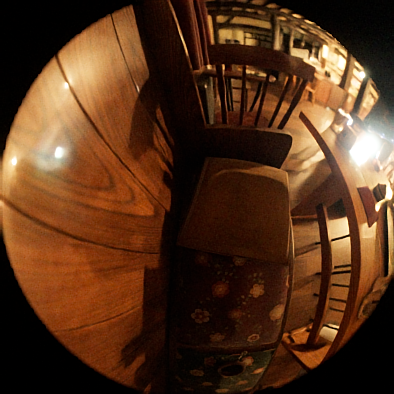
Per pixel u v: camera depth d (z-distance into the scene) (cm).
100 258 12.9
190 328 27.0
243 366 13.4
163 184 36.0
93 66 5.7
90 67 5.3
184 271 38.3
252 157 52.0
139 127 21.6
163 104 29.8
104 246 14.3
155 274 29.2
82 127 9.1
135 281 20.2
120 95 13.7
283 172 40.7
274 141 41.8
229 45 19.2
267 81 29.9
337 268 56.2
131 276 19.3
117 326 10.5
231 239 31.4
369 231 10.8
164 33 10.9
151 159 28.2
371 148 20.5
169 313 34.1
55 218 6.7
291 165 108.5
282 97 35.1
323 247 49.2
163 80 24.9
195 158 56.6
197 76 88.5
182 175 54.4
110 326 9.1
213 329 26.2
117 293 14.2
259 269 34.4
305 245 74.4
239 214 32.9
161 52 16.5
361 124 51.7
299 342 24.4
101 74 7.9
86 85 6.7
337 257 60.9
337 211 79.4
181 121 39.0
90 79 6.7
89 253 11.0
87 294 8.3
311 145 120.3
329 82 114.3
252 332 23.6
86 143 10.4
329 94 146.9
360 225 12.6
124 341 9.6
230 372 12.5
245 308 28.8
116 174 17.3
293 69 20.9
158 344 19.9
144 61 15.2
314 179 98.5
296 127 138.5
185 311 30.5
